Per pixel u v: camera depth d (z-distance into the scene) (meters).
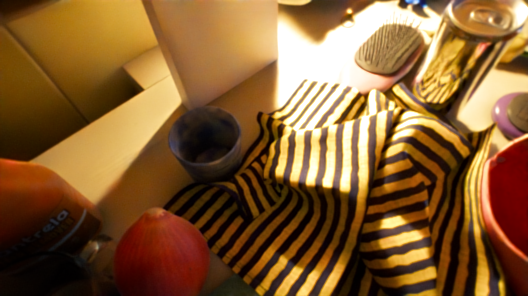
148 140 0.385
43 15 0.355
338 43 0.446
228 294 0.294
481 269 0.279
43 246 0.282
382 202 0.286
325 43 0.447
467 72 0.283
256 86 0.417
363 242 0.278
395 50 0.381
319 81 0.406
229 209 0.336
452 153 0.293
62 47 0.387
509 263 0.258
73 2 0.366
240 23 0.357
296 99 0.399
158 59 0.449
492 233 0.254
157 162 0.370
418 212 0.282
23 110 0.403
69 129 0.460
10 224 0.248
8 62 0.362
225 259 0.312
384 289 0.275
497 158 0.265
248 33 0.375
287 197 0.335
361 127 0.304
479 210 0.264
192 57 0.346
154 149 0.379
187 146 0.344
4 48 0.353
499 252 0.262
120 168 0.369
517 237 0.290
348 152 0.300
